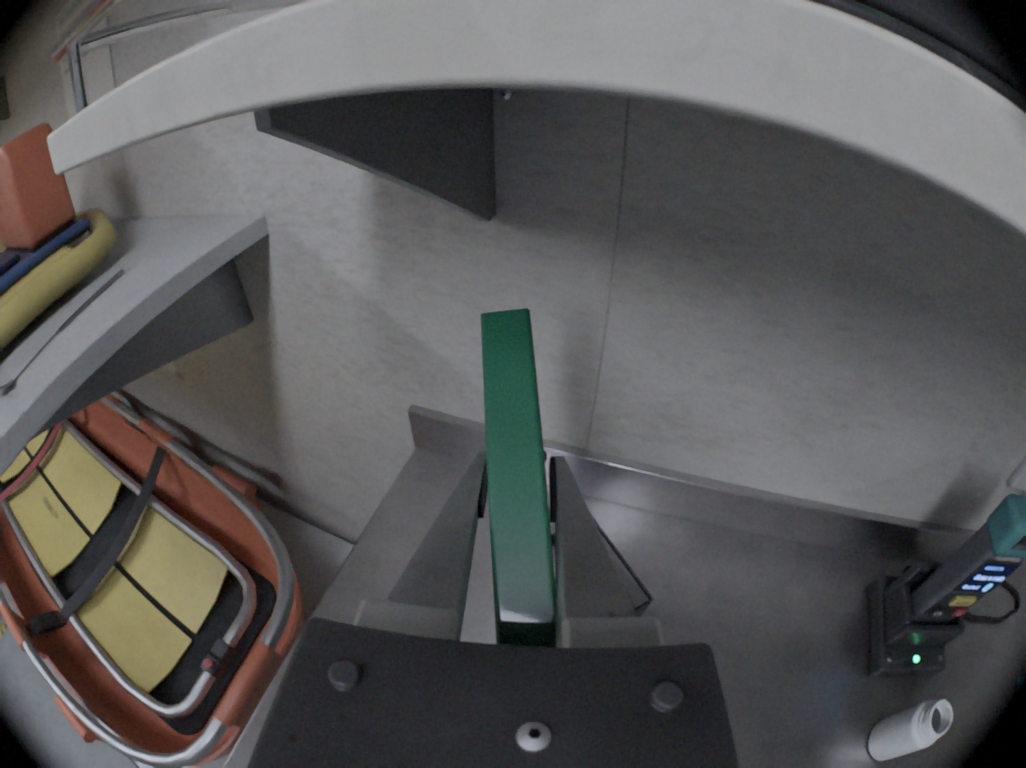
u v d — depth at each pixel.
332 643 0.079
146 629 0.605
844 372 0.292
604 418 0.414
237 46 0.056
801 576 0.378
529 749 0.061
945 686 0.230
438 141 0.220
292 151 0.342
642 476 0.427
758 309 0.294
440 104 0.210
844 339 0.277
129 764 0.676
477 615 0.380
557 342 0.379
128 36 0.098
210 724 0.394
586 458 0.440
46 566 0.622
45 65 0.338
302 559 0.807
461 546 0.130
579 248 0.319
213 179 0.392
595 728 0.065
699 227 0.276
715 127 0.230
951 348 0.233
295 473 0.756
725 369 0.335
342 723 0.063
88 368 0.250
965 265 0.195
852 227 0.228
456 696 0.071
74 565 0.680
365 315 0.439
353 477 0.671
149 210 0.461
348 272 0.411
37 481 0.829
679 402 0.372
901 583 0.296
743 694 0.299
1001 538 0.179
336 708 0.065
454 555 0.126
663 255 0.299
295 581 0.643
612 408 0.403
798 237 0.250
